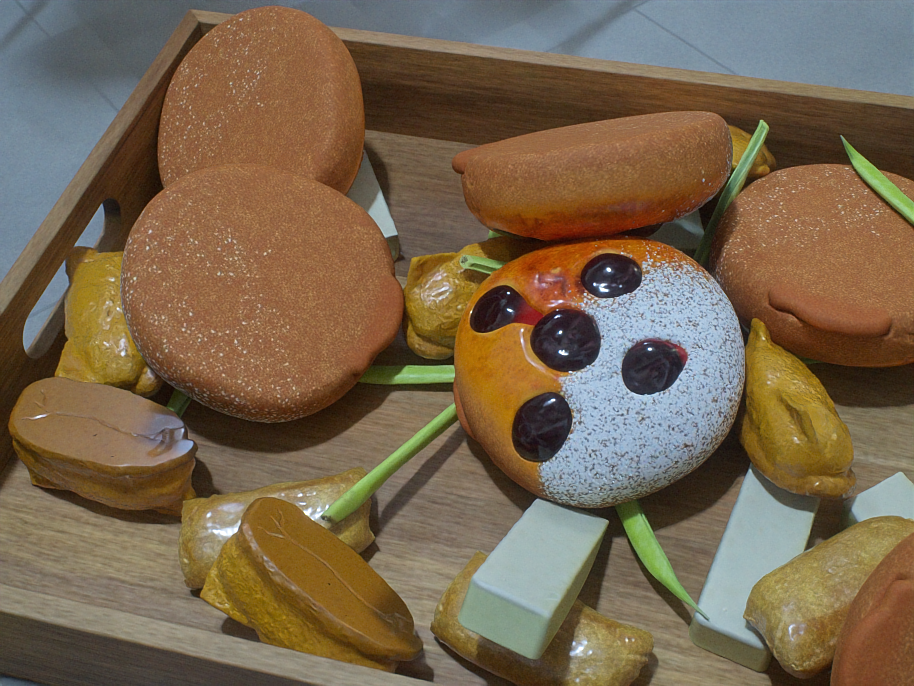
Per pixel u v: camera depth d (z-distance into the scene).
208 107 0.574
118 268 0.529
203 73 0.580
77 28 0.726
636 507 0.464
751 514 0.454
